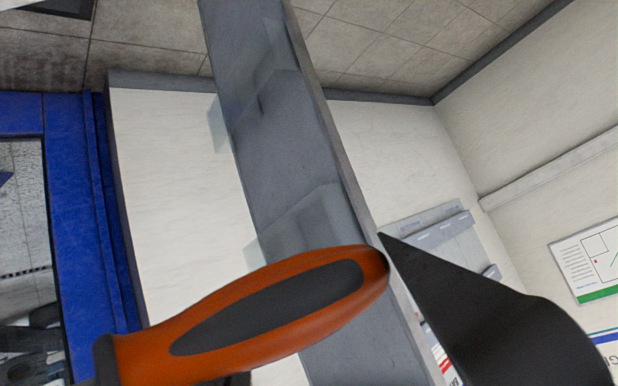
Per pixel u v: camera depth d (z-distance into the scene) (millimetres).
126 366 52
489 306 64
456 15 1673
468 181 2339
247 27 641
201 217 972
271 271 80
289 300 75
